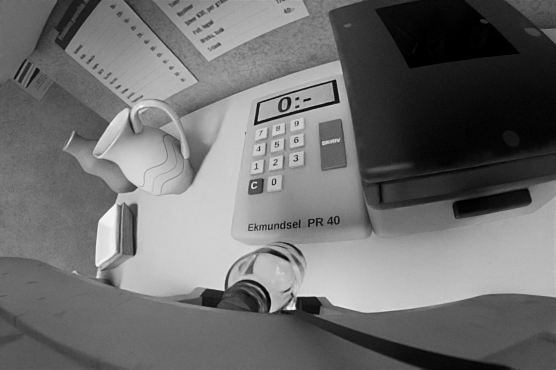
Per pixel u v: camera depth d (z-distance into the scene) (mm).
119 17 288
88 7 258
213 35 338
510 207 101
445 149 94
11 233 822
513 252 143
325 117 256
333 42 338
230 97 461
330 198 211
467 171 95
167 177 331
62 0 233
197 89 454
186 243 339
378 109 122
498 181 99
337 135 233
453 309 54
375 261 211
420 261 189
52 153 1127
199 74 418
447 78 108
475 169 92
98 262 369
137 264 375
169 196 410
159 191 340
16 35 182
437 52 118
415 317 53
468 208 115
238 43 352
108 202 1498
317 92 278
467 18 116
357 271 215
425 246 193
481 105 91
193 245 330
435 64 116
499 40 97
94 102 478
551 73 71
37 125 1028
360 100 131
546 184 90
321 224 203
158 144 314
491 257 154
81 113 1336
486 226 167
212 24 318
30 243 922
